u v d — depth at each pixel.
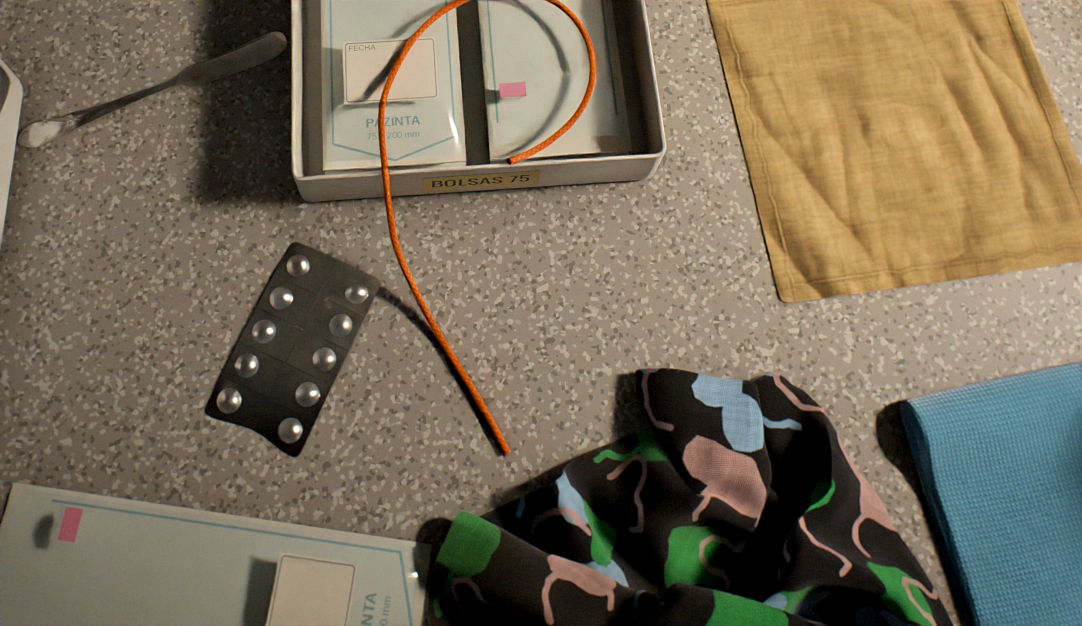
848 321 0.597
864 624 0.535
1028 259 0.614
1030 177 0.634
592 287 0.601
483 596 0.521
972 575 0.542
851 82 0.655
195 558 0.539
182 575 0.536
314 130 0.632
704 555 0.542
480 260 0.605
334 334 0.585
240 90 0.643
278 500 0.552
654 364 0.585
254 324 0.586
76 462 0.557
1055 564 0.545
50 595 0.531
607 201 0.622
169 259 0.601
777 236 0.615
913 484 0.564
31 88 0.640
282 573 0.529
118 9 0.662
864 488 0.549
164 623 0.527
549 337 0.589
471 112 0.639
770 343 0.591
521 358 0.584
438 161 0.612
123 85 0.642
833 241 0.615
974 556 0.545
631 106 0.644
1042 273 0.612
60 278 0.595
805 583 0.503
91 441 0.561
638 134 0.637
